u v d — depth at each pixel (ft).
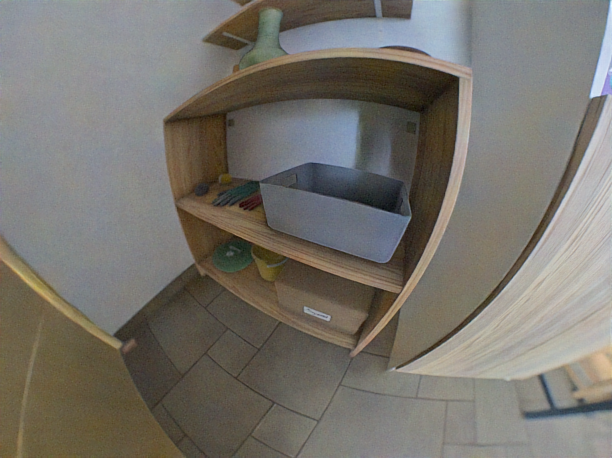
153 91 0.936
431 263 1.698
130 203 1.280
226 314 2.141
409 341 1.332
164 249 1.981
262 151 2.296
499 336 0.433
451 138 0.464
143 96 0.854
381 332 1.957
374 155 1.677
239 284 2.293
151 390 0.696
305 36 1.084
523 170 0.296
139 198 1.406
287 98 1.534
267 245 1.267
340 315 1.581
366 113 1.463
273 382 1.348
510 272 0.360
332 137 1.788
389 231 0.922
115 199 1.041
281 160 2.238
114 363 0.588
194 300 2.224
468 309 0.633
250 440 0.607
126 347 0.969
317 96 1.405
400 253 1.175
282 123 1.948
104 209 0.907
